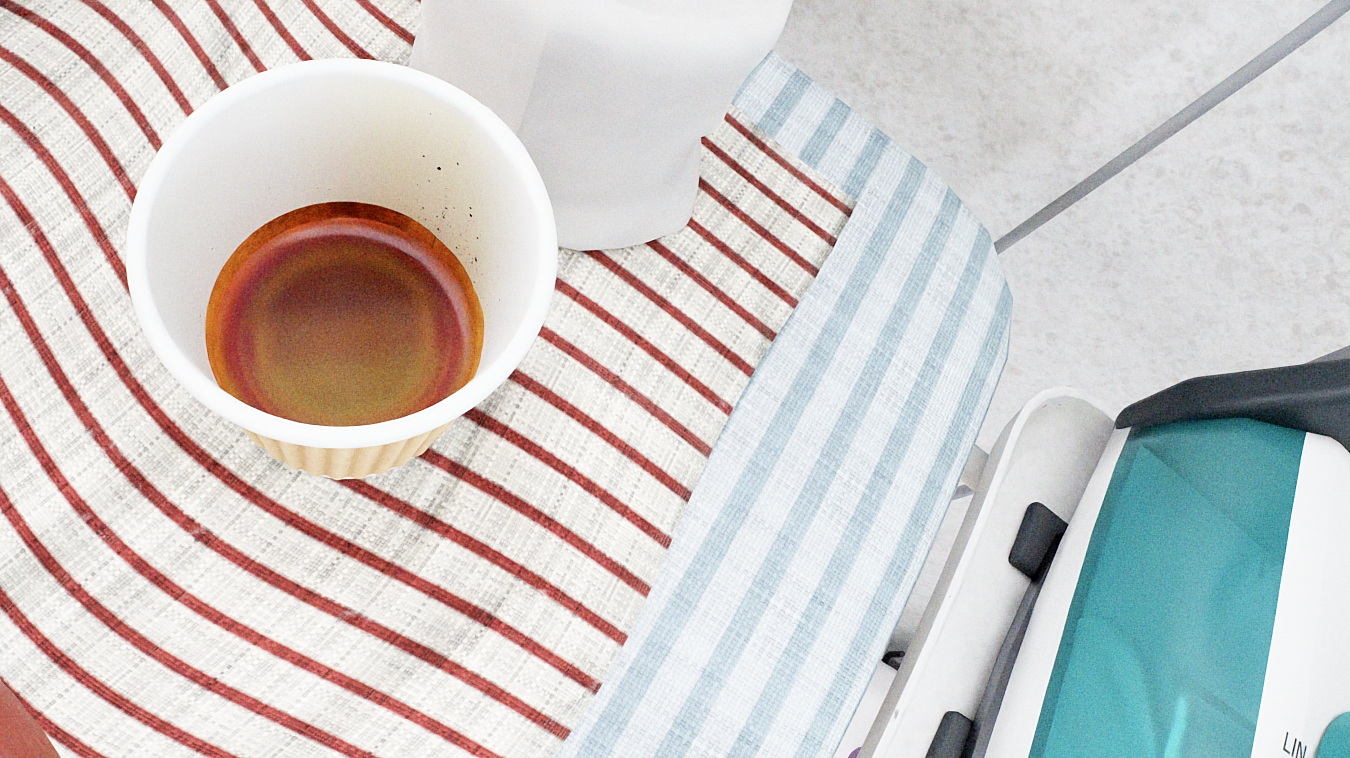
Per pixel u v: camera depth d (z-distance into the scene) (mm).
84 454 152
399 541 166
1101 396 491
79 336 158
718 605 182
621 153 165
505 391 182
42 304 158
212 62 185
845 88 418
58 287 160
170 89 180
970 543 218
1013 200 415
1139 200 368
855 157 232
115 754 138
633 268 200
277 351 151
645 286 199
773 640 183
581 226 186
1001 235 438
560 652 168
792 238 215
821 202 222
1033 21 329
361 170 148
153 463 156
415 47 185
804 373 206
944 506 209
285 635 154
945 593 213
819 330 211
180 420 160
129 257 104
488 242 146
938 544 769
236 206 137
